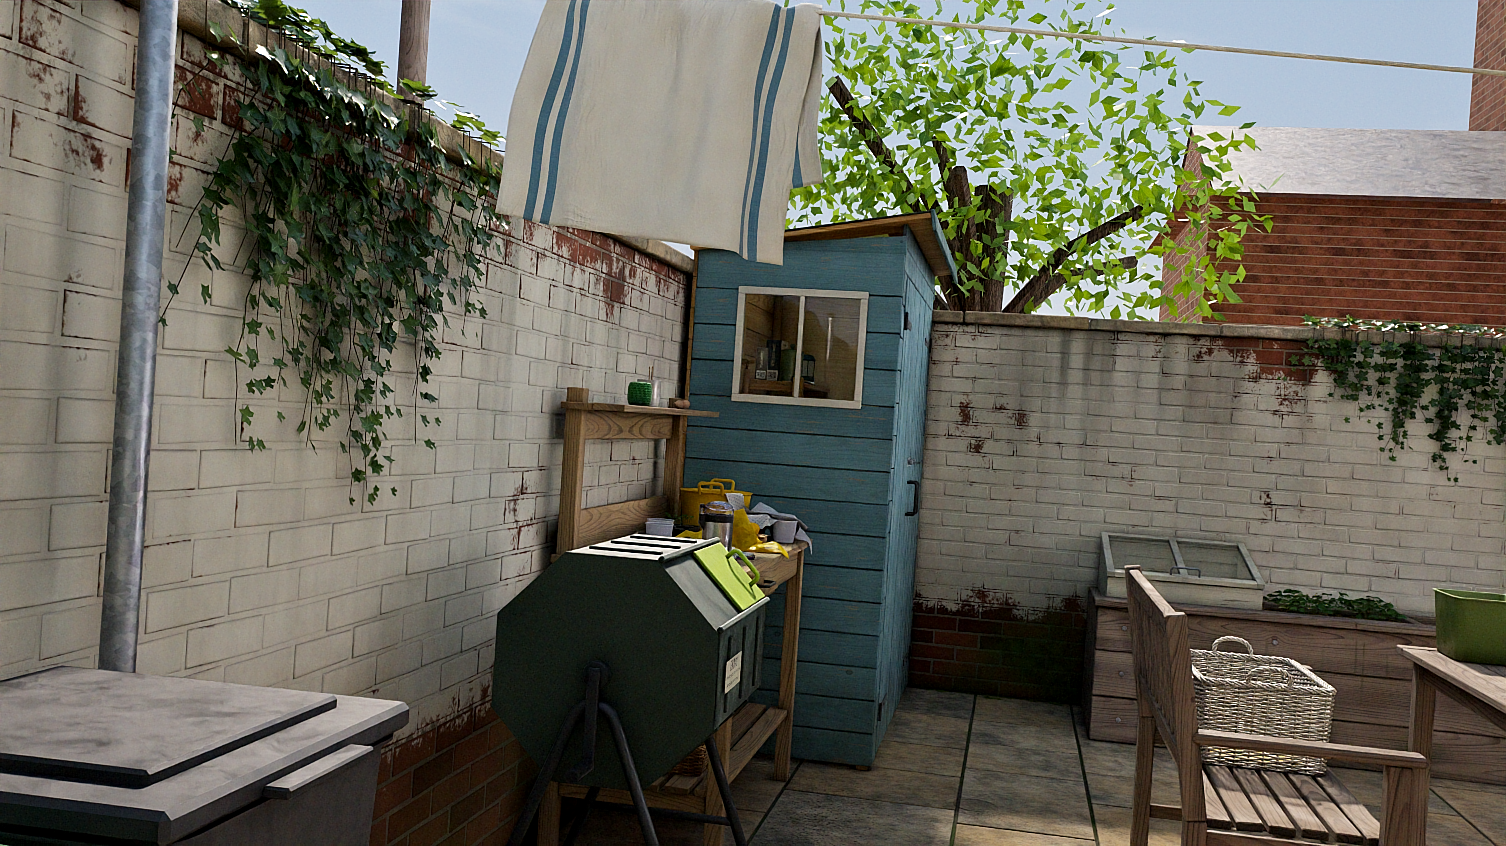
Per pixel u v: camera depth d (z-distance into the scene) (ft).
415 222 9.504
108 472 6.477
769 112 5.619
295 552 8.204
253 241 7.562
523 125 5.695
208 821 3.971
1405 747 18.328
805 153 5.603
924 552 22.089
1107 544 20.711
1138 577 13.211
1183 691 10.185
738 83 5.519
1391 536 20.709
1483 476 20.467
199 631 7.289
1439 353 20.596
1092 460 21.580
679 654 9.320
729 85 5.512
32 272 5.909
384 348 8.872
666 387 16.506
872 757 16.634
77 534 6.292
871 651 16.523
